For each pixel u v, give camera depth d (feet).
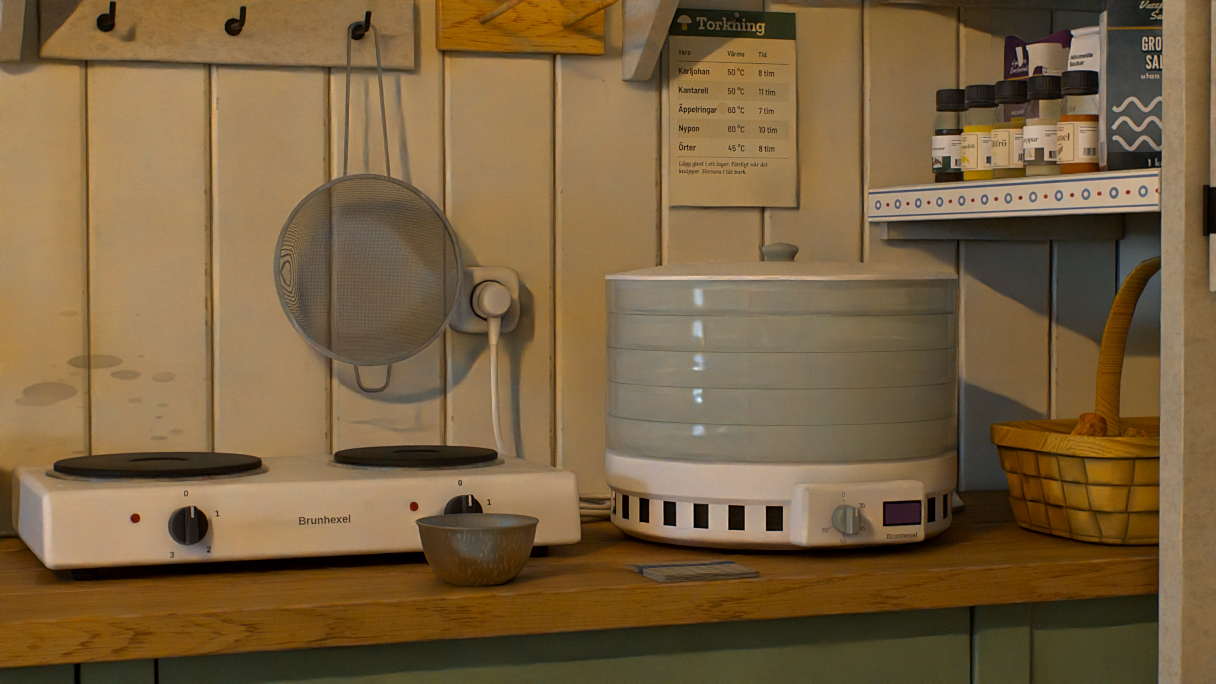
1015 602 6.243
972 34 8.180
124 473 6.135
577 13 7.564
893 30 8.065
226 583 5.890
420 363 7.478
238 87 7.231
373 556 6.423
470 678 5.797
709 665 6.036
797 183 7.948
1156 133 6.706
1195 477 6.282
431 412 7.497
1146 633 6.535
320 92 7.326
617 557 6.391
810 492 6.269
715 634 6.039
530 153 7.590
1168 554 6.331
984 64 8.201
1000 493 8.123
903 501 6.371
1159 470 6.555
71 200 7.055
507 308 7.346
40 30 6.950
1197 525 6.290
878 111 8.054
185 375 7.200
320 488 6.126
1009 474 6.969
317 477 6.243
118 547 5.915
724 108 7.809
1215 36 6.199
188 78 7.173
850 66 8.008
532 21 7.508
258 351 7.281
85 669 5.434
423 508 6.221
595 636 5.916
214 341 7.240
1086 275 8.384
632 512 6.623
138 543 5.935
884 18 8.050
